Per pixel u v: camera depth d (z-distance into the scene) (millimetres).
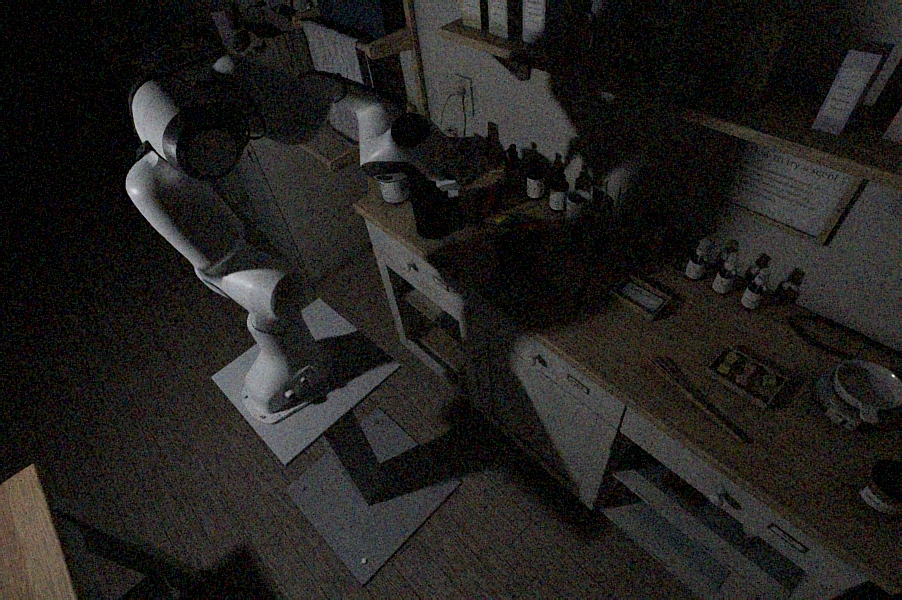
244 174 2202
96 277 2748
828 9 799
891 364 1005
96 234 3012
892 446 902
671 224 1268
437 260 1350
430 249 1382
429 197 1293
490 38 1172
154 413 2116
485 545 1631
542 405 1403
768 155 986
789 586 1128
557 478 1620
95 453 2021
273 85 759
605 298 1200
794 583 1131
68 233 3052
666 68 913
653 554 1447
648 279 1223
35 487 1077
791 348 1054
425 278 1494
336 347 1276
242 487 1856
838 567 856
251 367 1169
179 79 764
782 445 924
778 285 1138
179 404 2132
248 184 2252
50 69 4475
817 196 961
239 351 2287
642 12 1019
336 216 2390
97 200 3259
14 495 1070
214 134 680
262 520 1767
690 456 995
